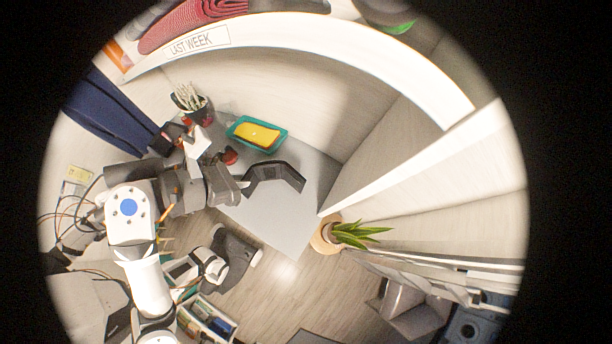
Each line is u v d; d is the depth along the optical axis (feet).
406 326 1.740
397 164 0.279
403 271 1.294
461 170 0.408
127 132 1.098
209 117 1.430
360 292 3.785
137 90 0.719
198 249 2.079
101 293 0.355
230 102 1.300
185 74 0.907
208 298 3.786
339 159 1.358
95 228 0.552
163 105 1.303
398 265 1.421
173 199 0.442
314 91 0.748
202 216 4.301
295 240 1.254
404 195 1.128
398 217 1.515
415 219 1.160
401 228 1.358
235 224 4.244
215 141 1.475
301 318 3.674
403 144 0.274
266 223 1.284
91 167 0.979
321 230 2.607
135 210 0.305
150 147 1.422
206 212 4.324
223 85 1.021
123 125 0.959
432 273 0.829
